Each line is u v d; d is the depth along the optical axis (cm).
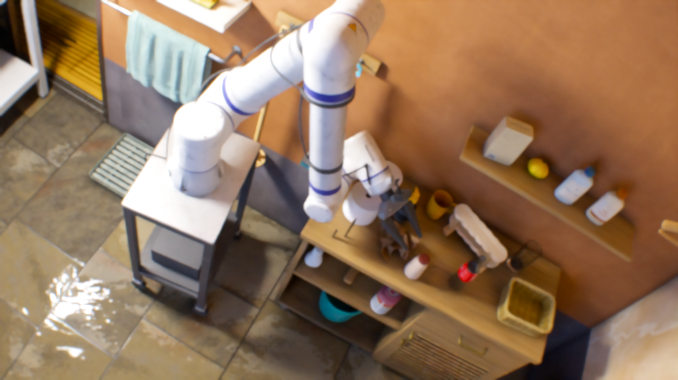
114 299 217.6
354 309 236.9
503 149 156.7
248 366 219.2
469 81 157.8
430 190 200.1
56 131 254.1
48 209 230.0
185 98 205.0
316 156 145.7
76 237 227.4
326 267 209.1
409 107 175.6
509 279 188.1
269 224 261.0
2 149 238.6
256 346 225.3
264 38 180.2
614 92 136.8
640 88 131.6
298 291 235.8
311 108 134.7
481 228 180.6
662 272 175.1
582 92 142.1
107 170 246.9
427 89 167.0
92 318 209.8
